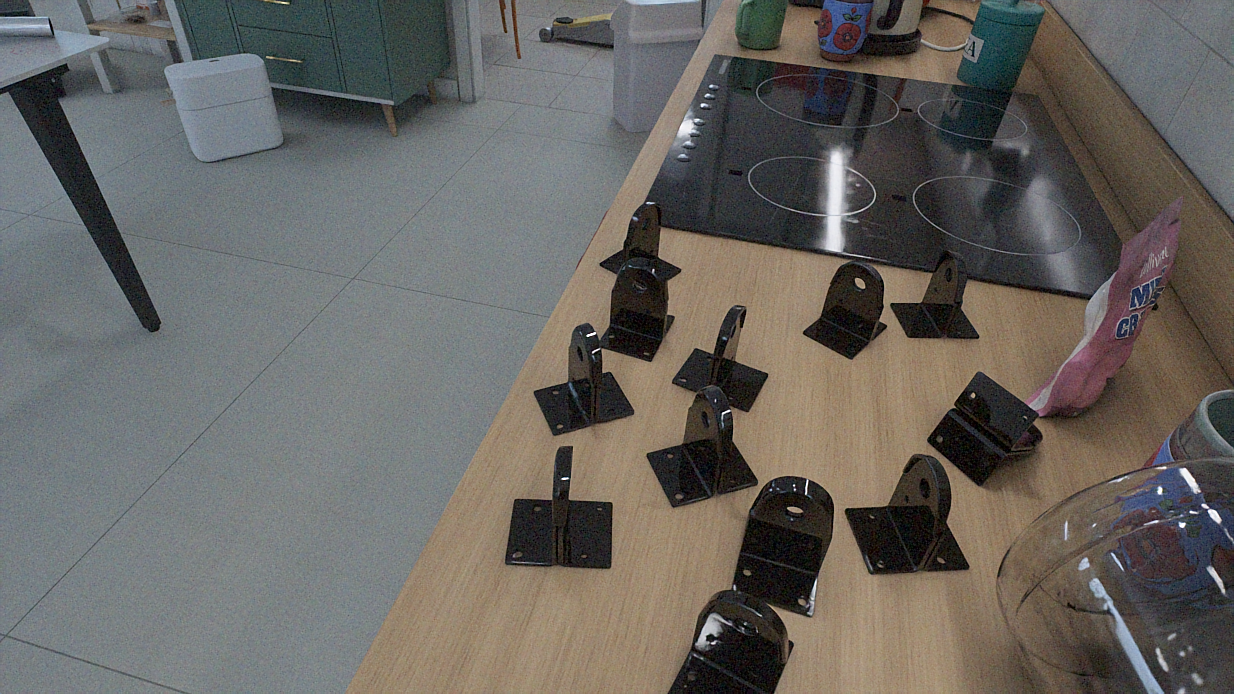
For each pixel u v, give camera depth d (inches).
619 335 24.82
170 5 114.54
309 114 125.03
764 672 15.12
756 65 47.06
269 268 88.51
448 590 17.18
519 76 144.09
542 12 179.76
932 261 29.21
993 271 28.82
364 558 57.78
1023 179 35.53
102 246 70.82
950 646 16.64
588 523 18.70
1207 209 27.63
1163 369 24.87
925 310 26.70
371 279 87.66
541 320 82.86
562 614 16.83
